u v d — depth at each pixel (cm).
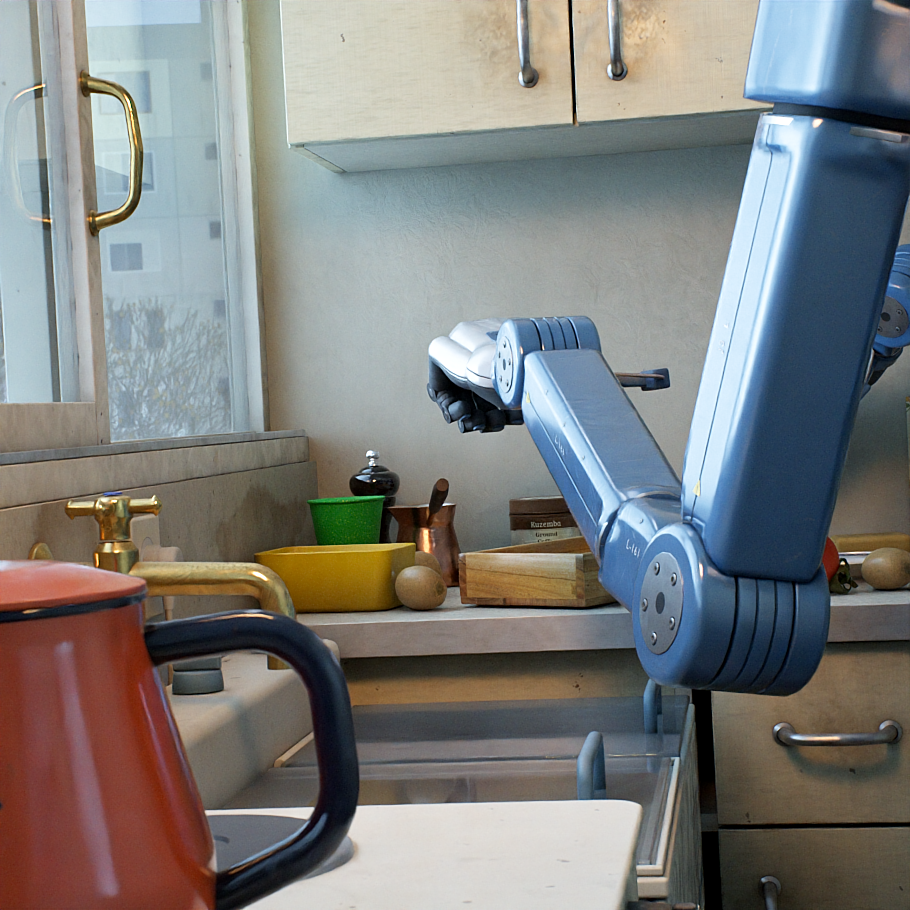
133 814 69.6
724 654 144.0
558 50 220.2
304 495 245.1
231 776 154.7
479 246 249.3
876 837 195.8
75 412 167.9
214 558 202.7
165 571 150.2
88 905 67.6
